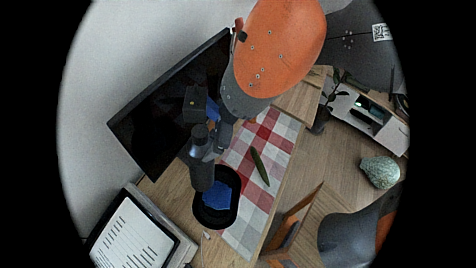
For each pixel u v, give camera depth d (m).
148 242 0.421
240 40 0.224
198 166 0.417
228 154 0.757
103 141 0.471
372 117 1.558
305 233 0.653
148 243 0.420
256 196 0.664
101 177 0.507
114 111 0.472
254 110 0.286
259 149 0.780
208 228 0.593
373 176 1.391
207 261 0.536
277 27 0.195
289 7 0.184
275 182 0.699
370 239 0.437
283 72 0.221
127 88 0.485
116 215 0.449
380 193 1.431
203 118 0.317
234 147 0.779
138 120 0.396
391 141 1.522
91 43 0.336
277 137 0.822
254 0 1.017
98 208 0.532
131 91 0.503
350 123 1.746
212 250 0.555
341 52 0.239
